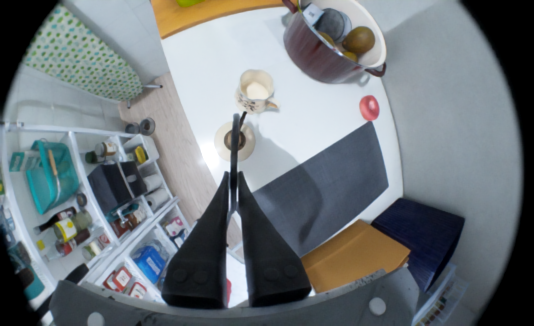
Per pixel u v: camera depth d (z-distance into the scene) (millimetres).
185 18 256
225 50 312
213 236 53
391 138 434
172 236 1007
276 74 343
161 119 1118
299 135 377
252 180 375
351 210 440
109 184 467
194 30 286
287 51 320
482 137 122
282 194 391
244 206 76
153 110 1090
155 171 1067
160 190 1031
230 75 326
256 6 282
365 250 334
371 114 373
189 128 1174
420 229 298
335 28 267
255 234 56
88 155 539
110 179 485
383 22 245
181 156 1199
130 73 648
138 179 699
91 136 644
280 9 306
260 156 369
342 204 429
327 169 401
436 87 215
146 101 1063
